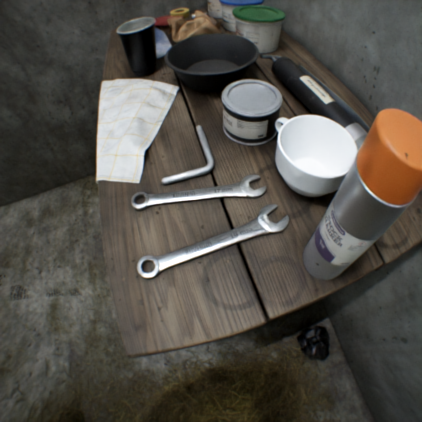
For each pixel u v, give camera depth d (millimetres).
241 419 692
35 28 758
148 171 448
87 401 836
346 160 395
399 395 627
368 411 823
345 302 888
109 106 550
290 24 737
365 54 490
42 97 972
